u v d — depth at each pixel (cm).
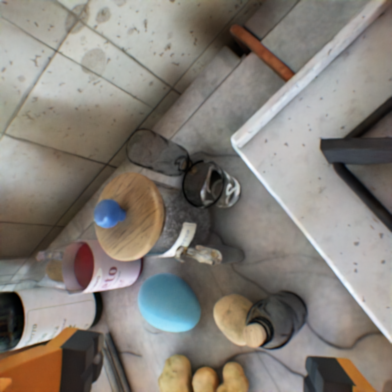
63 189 43.4
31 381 8.6
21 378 8.4
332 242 21.0
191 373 33.1
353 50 22.0
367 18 20.9
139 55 33.1
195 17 32.9
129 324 39.8
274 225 31.2
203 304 34.3
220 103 37.1
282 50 33.6
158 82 37.4
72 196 45.6
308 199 22.3
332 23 30.9
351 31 21.2
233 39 38.2
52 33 26.5
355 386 8.7
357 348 25.6
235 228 33.5
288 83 23.2
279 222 31.0
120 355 39.9
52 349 9.3
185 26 33.2
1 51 25.6
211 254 27.3
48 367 9.0
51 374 9.1
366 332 25.4
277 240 30.8
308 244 29.1
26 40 25.9
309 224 22.0
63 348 9.5
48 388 9.1
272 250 30.9
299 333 28.3
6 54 25.9
